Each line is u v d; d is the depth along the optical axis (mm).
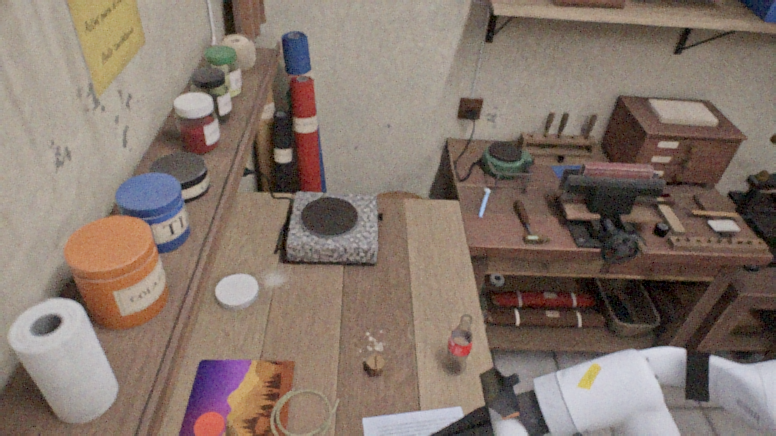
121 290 595
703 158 1822
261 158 1829
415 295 1338
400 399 1112
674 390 2234
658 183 1620
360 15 1749
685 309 1937
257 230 1481
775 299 1856
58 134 656
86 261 579
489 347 2115
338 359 1180
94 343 517
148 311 639
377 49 1827
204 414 1052
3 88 552
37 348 467
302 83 1568
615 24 1792
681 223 1750
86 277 575
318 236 1366
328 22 1761
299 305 1286
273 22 1757
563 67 1888
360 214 1444
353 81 1902
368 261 1384
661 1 1635
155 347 619
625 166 1606
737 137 1760
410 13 1749
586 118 2027
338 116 1992
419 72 1886
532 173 1768
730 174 2221
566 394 611
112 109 798
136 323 636
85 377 512
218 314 1247
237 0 1326
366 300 1314
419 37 1803
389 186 2214
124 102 838
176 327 621
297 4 1721
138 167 885
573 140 1992
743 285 1870
